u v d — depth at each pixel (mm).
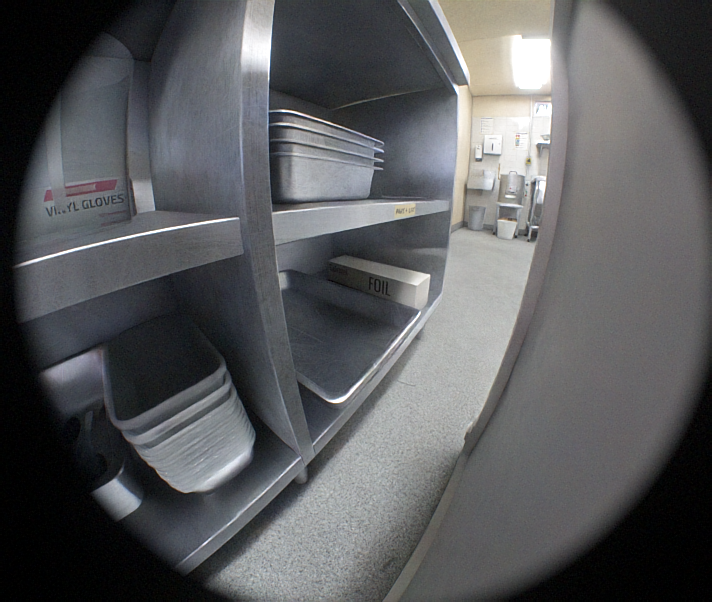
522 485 86
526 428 129
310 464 387
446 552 136
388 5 240
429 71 492
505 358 297
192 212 225
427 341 816
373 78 553
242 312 201
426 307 678
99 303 327
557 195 212
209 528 143
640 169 54
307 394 363
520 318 272
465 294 1209
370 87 614
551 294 186
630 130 58
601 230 92
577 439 60
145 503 139
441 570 112
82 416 201
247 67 117
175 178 248
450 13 1383
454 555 112
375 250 880
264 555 208
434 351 761
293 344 492
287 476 234
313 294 724
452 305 1088
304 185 300
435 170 668
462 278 1443
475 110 3188
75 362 219
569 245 154
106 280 85
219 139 149
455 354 742
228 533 152
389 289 651
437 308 1059
